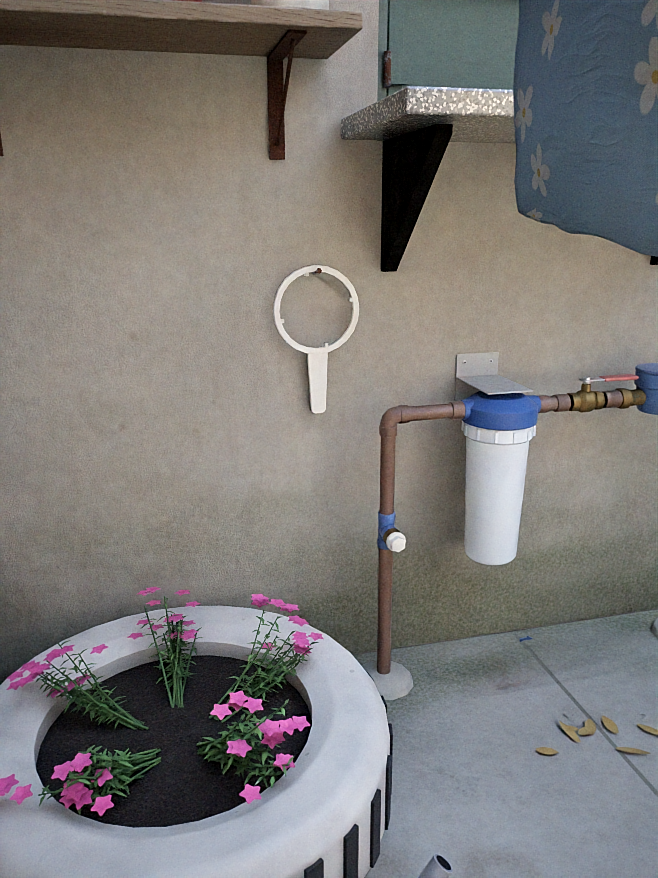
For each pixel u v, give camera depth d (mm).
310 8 890
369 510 1304
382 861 939
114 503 1188
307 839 782
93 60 1001
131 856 750
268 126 1080
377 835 887
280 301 1159
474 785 1063
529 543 1409
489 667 1340
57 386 1113
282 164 1100
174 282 1110
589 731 1167
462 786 1062
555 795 1044
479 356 1265
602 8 431
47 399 1115
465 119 882
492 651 1390
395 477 1297
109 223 1064
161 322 1123
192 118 1051
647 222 419
